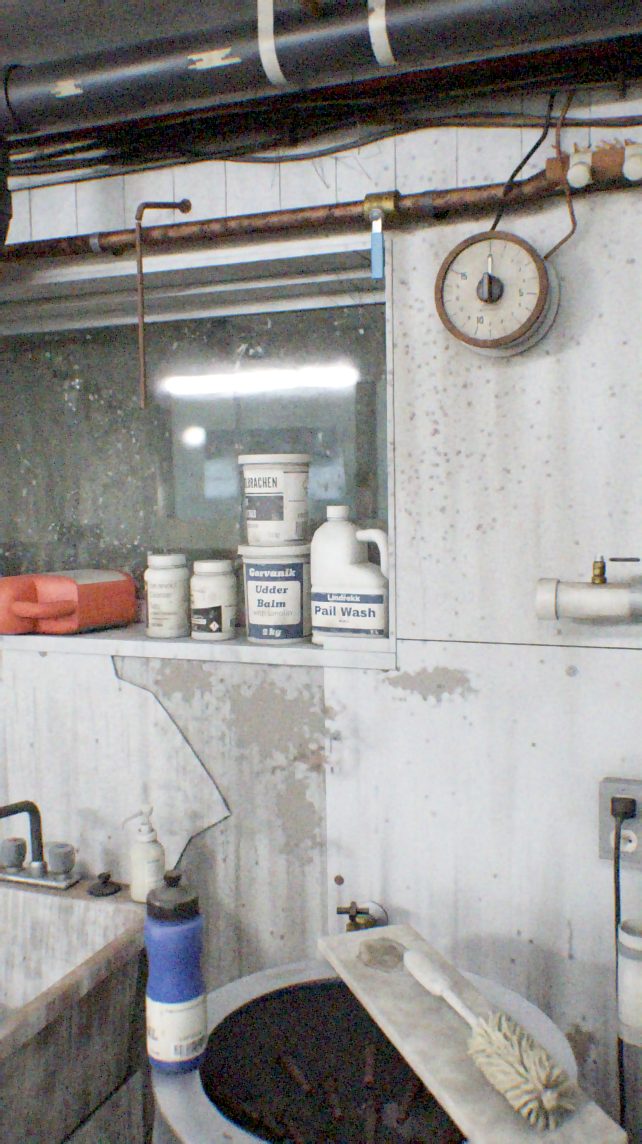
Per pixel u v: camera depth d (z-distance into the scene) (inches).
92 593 79.22
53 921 73.40
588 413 62.35
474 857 67.53
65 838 79.59
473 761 66.97
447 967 56.85
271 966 74.24
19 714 80.16
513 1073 43.27
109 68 59.06
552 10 49.78
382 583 69.57
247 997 55.32
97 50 64.75
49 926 73.52
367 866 70.41
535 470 63.83
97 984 64.86
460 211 64.11
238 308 80.10
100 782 77.92
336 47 54.03
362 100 64.53
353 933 61.35
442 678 67.24
